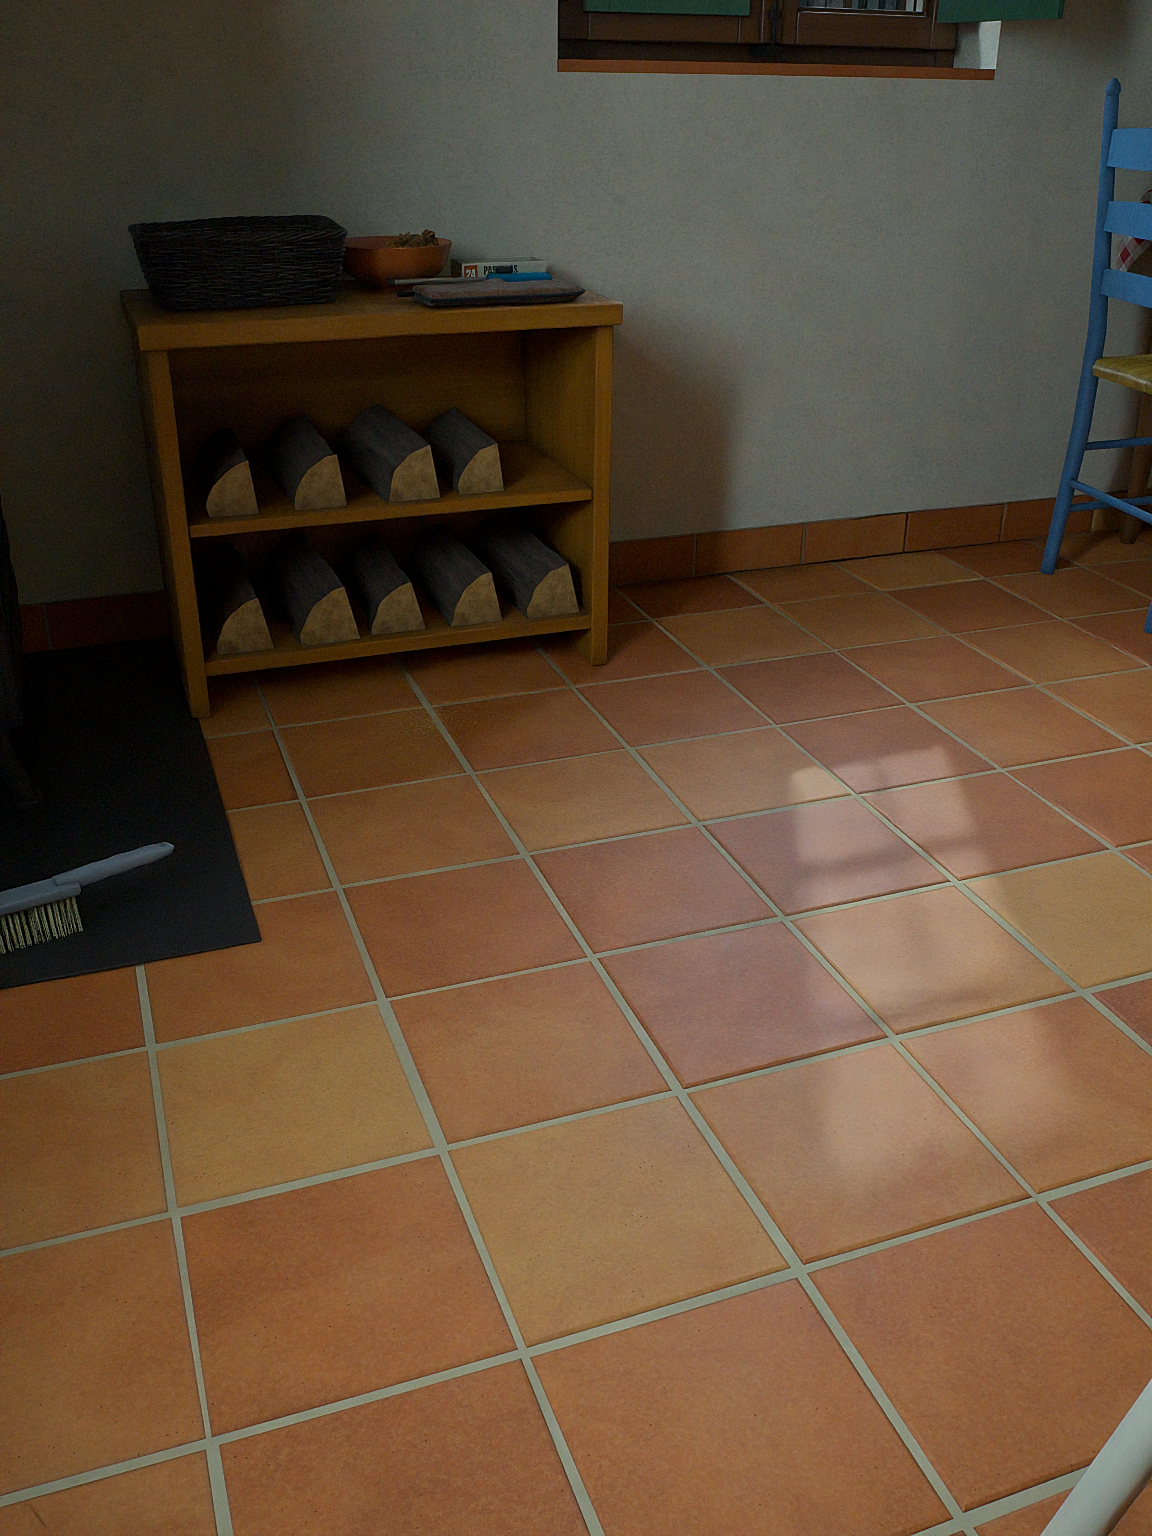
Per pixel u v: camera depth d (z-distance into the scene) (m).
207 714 2.201
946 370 2.847
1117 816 1.937
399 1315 1.144
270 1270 1.186
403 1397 1.071
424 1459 1.022
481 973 1.586
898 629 2.591
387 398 2.444
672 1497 0.996
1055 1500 0.994
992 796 1.990
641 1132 1.348
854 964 1.608
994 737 2.168
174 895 1.719
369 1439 1.037
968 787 2.015
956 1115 1.373
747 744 2.136
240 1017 1.508
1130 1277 1.184
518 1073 1.426
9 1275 1.175
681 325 2.605
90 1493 0.993
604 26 2.406
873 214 2.640
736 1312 1.150
